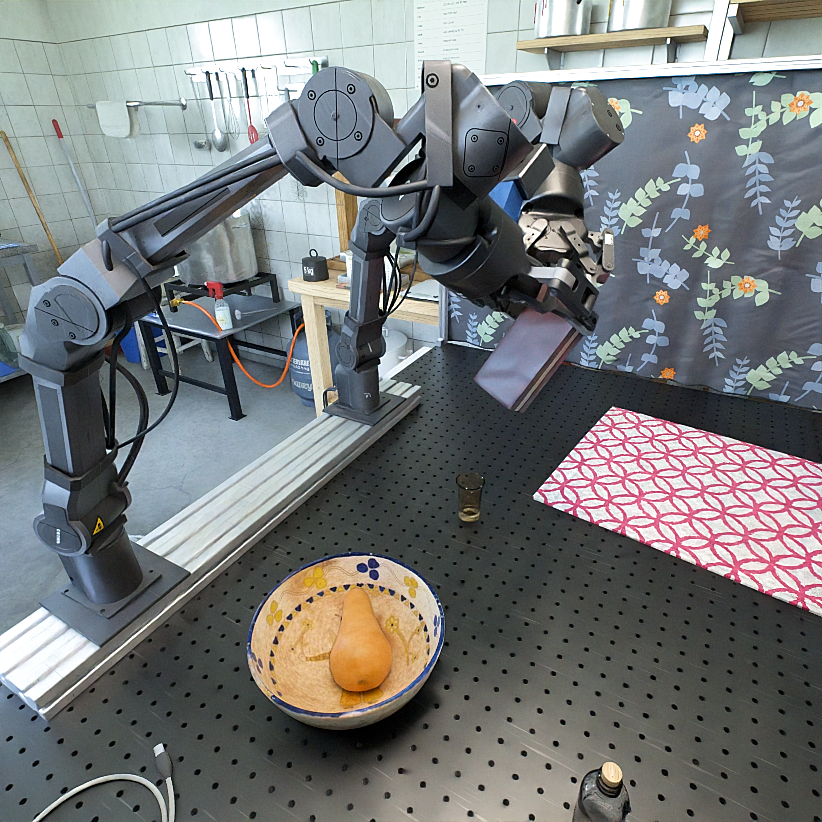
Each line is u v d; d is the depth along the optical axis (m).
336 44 2.155
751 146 0.989
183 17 2.474
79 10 2.782
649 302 1.207
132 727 0.562
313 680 0.590
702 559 0.751
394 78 2.095
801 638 0.640
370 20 2.044
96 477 0.575
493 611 0.684
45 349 0.463
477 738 0.545
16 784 0.515
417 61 2.019
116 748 0.543
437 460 0.989
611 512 0.844
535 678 0.602
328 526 0.834
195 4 2.411
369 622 0.590
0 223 2.936
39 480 2.230
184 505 2.066
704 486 0.898
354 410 1.064
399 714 0.568
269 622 0.595
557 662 0.619
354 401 1.062
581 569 0.745
